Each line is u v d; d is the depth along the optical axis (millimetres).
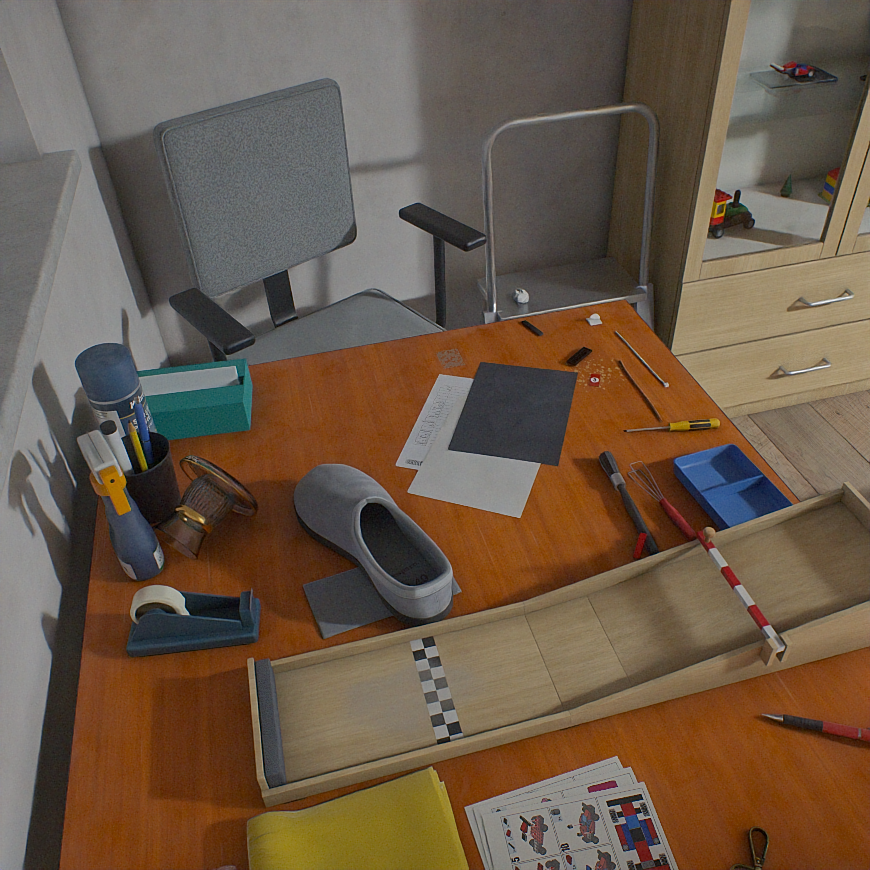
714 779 708
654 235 1918
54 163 1194
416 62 1790
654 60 1762
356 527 864
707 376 2040
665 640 792
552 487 1001
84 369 937
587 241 2194
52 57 1424
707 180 1680
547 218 2119
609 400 1131
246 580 906
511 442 1067
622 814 686
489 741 729
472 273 2166
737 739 736
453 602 870
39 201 1087
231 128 1565
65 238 1265
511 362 1213
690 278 1830
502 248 2141
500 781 715
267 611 872
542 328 1282
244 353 1761
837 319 2029
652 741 738
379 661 807
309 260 1844
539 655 805
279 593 890
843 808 684
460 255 2123
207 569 922
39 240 993
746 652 746
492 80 1857
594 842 669
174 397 1097
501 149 1967
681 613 809
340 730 751
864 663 790
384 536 931
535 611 845
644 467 1022
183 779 729
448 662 803
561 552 918
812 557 819
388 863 658
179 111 1730
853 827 671
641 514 959
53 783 792
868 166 1760
